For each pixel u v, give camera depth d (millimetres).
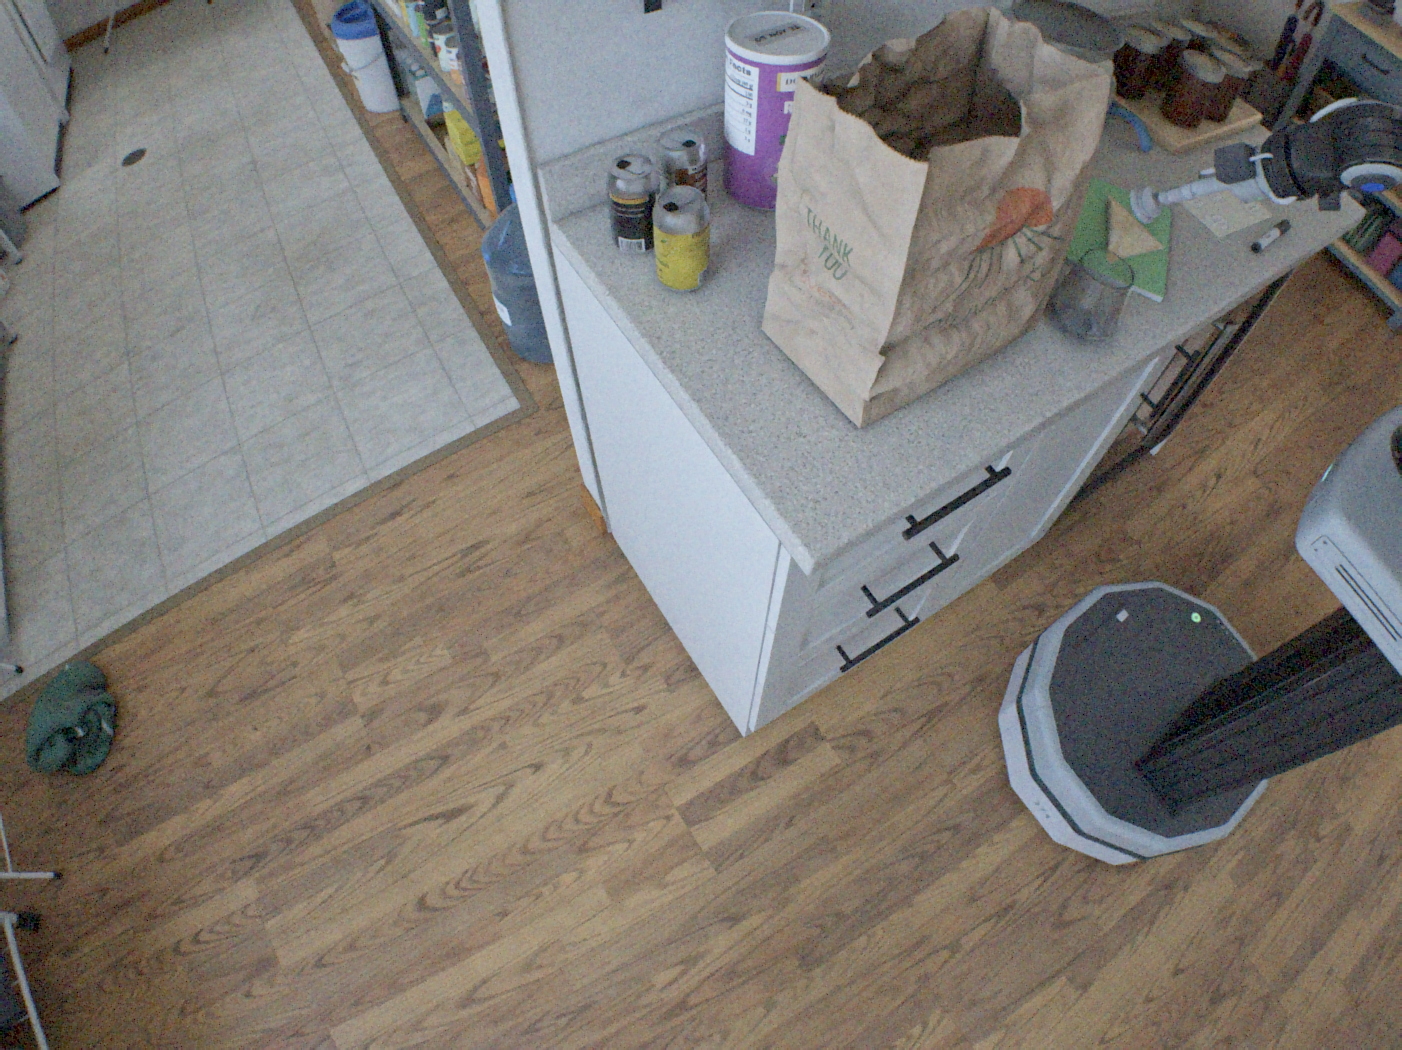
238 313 2149
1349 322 2269
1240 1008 1277
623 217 903
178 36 3228
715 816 1498
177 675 1591
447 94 1804
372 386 2003
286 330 2109
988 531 1292
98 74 3105
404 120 2624
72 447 1903
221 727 1539
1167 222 1034
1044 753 1338
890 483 805
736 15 904
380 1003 1288
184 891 1357
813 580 925
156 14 3438
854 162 588
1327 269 2405
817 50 815
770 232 990
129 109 2860
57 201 2526
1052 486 1369
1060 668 1393
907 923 1397
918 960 1362
